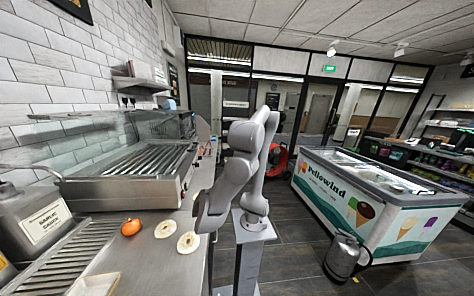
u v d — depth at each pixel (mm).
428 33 1998
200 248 445
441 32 1955
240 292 684
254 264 617
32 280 334
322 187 1621
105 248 423
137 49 1134
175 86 2059
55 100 578
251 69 2800
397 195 991
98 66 778
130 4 1041
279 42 2563
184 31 2377
